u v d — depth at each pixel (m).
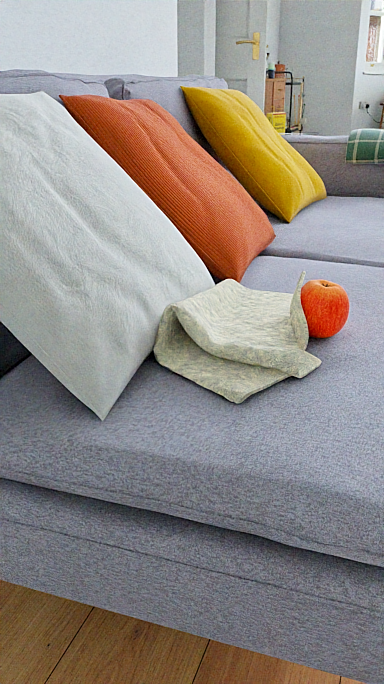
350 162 1.988
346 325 0.917
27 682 0.905
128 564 0.658
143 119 1.149
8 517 0.693
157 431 0.666
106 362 0.702
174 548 0.633
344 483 0.586
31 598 1.051
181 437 0.656
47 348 0.685
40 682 0.905
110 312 0.728
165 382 0.756
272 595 0.609
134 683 0.903
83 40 1.885
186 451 0.636
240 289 1.030
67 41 1.804
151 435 0.660
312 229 1.523
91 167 0.869
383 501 0.570
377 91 7.900
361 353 0.832
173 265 0.876
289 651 0.628
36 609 1.029
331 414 0.688
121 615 1.018
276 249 1.376
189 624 0.660
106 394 0.694
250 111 1.740
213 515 0.604
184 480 0.613
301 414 0.690
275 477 0.602
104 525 0.658
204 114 1.605
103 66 2.019
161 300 0.815
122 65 2.141
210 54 3.651
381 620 0.577
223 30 3.878
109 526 0.657
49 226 0.733
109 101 1.110
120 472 0.631
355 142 1.989
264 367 0.768
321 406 0.703
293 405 0.706
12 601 1.045
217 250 1.082
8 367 0.943
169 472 0.620
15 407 0.724
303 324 0.827
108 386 0.698
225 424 0.678
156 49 2.385
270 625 0.623
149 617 0.676
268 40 7.249
